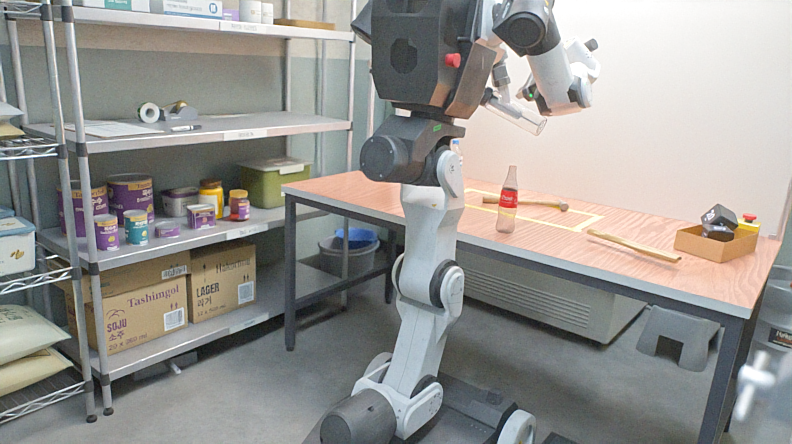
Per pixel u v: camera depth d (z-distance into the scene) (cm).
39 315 199.4
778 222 188.0
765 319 245.4
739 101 188.1
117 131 190.5
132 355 204.9
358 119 330.3
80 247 193.3
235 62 258.1
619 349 263.5
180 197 229.1
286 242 231.5
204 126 216.6
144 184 215.4
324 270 300.3
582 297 258.9
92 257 180.6
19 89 191.3
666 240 181.0
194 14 195.2
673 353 262.7
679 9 193.5
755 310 193.3
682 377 242.7
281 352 244.0
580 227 189.8
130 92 224.3
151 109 219.0
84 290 191.1
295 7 277.4
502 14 132.4
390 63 137.4
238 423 196.8
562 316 266.9
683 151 201.2
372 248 306.9
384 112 347.0
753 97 185.6
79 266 177.8
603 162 219.0
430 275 157.3
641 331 282.7
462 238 177.5
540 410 213.9
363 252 300.0
